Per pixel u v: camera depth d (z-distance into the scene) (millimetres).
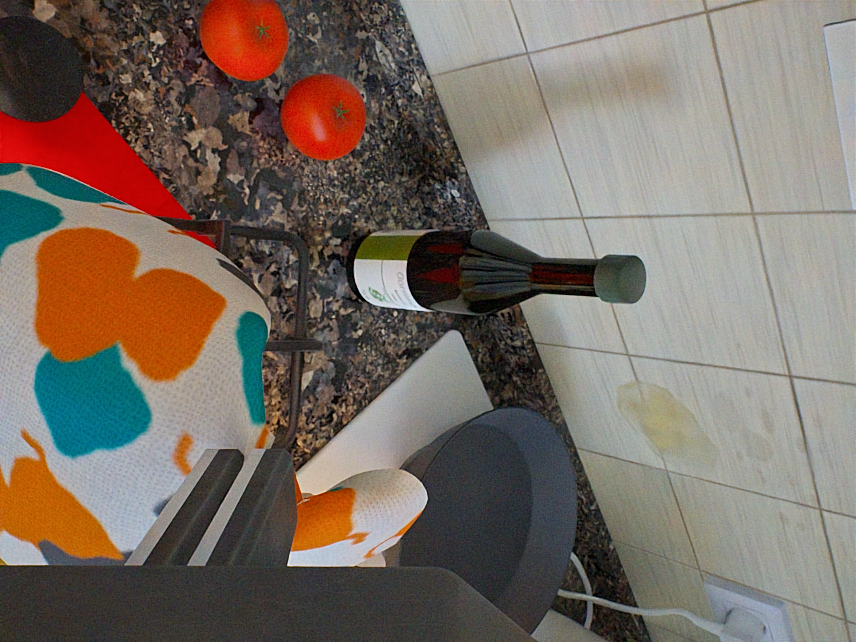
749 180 542
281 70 631
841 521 670
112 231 238
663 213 608
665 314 668
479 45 633
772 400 643
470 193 730
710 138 543
